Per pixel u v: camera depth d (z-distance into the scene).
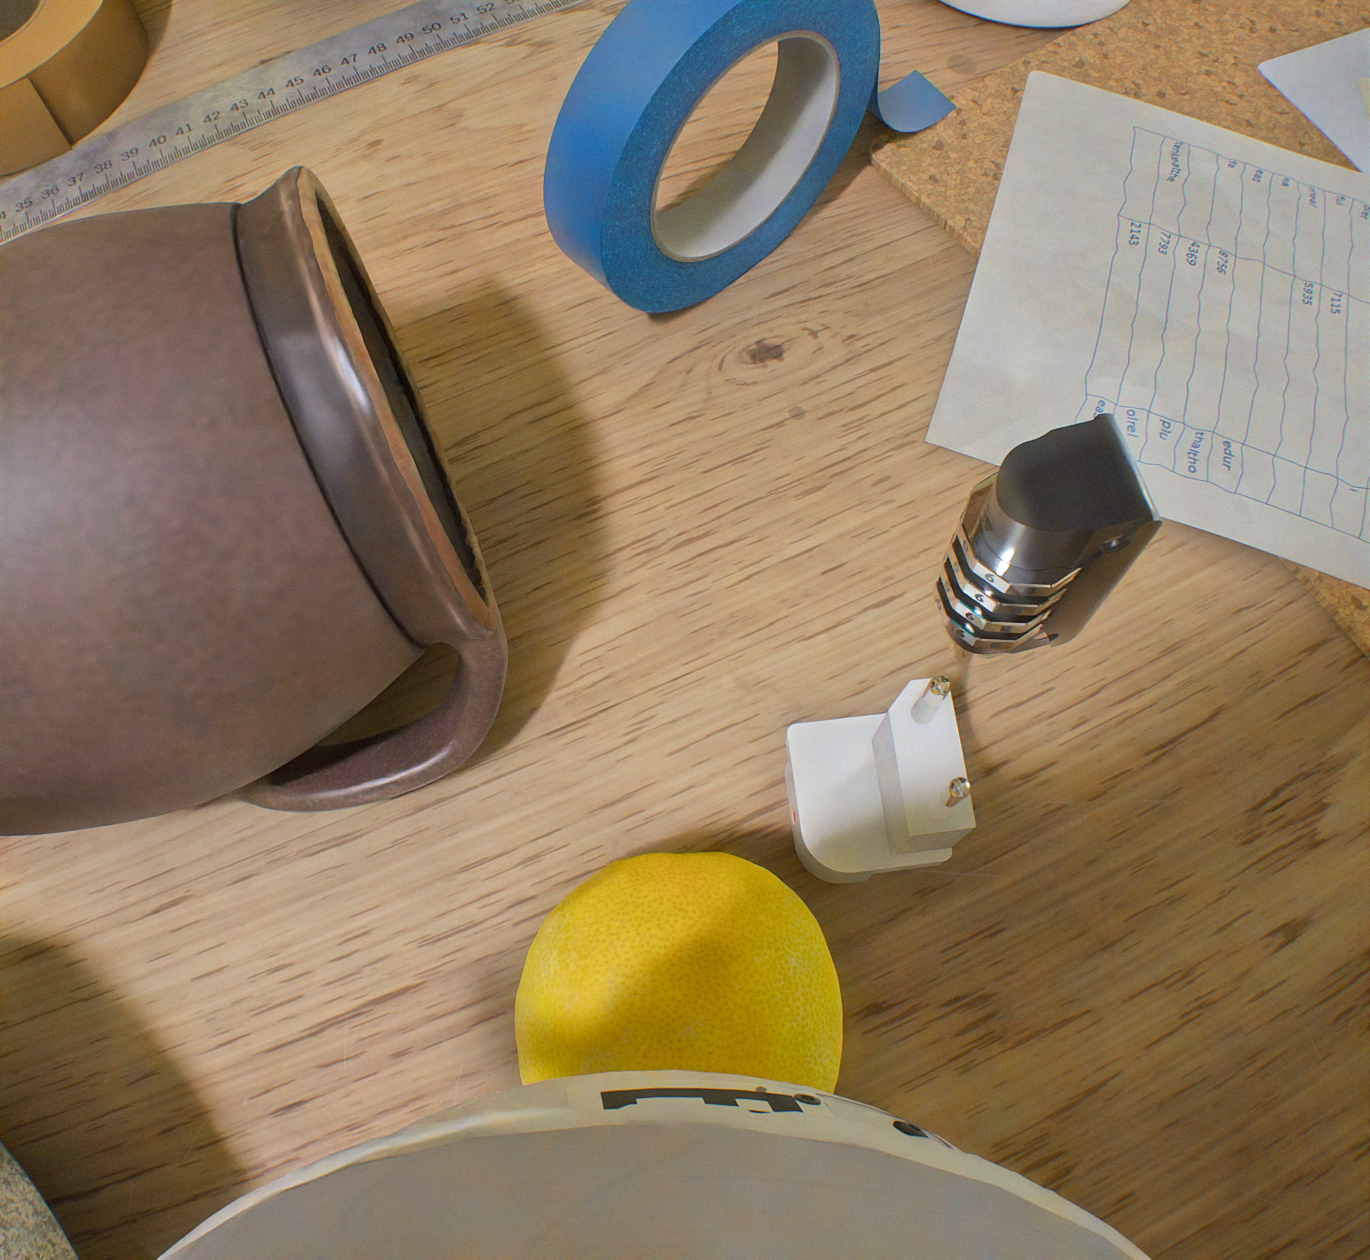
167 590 0.173
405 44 0.357
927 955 0.231
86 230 0.189
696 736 0.256
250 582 0.178
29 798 0.191
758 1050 0.176
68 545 0.167
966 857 0.238
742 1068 0.175
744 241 0.291
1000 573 0.185
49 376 0.168
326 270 0.176
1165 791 0.237
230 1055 0.239
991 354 0.283
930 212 0.304
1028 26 0.334
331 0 0.374
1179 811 0.235
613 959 0.183
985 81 0.320
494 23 0.356
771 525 0.274
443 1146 0.051
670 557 0.274
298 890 0.252
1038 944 0.228
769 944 0.184
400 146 0.339
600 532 0.279
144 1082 0.238
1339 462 0.257
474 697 0.234
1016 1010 0.224
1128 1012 0.220
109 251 0.182
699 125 0.328
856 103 0.276
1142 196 0.296
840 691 0.256
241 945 0.249
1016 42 0.331
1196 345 0.274
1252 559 0.255
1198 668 0.247
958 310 0.292
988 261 0.292
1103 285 0.286
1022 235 0.295
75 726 0.179
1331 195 0.290
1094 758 0.242
